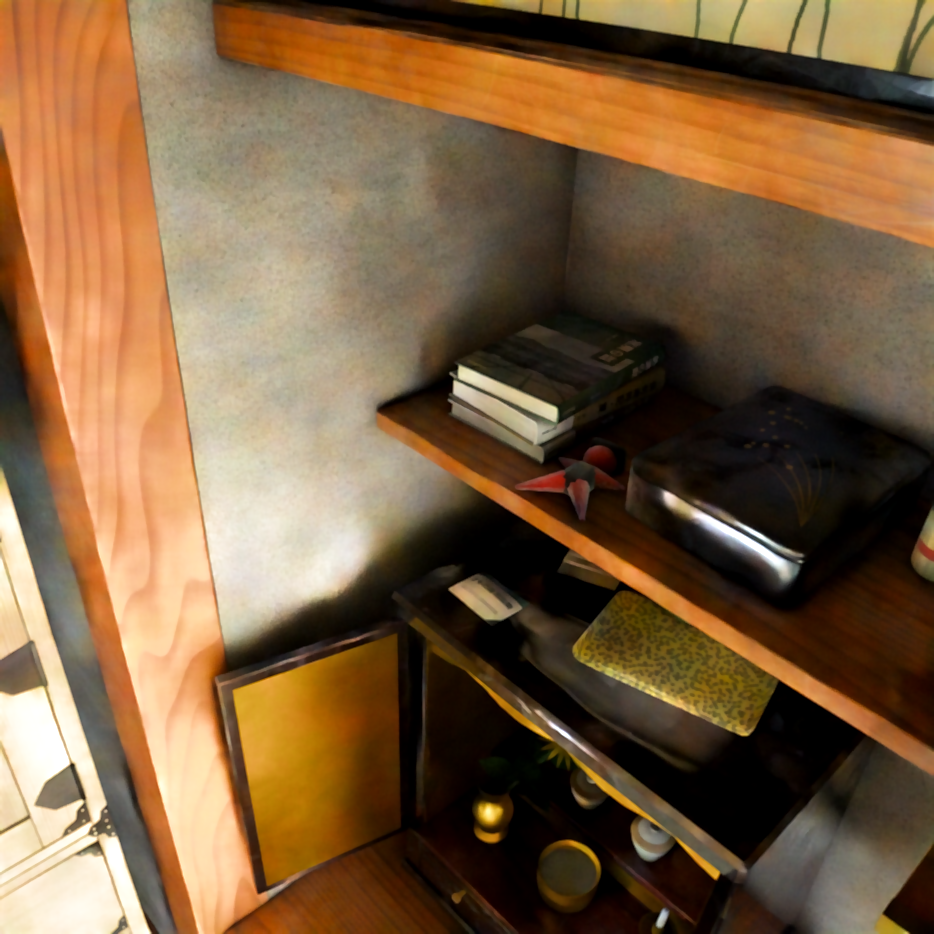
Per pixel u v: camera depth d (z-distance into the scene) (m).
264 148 0.746
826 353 0.883
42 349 0.707
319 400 0.909
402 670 1.042
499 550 1.061
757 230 0.891
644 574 0.752
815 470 0.778
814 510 0.726
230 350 0.809
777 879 0.926
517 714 0.966
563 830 1.202
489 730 1.240
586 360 0.931
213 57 0.681
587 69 0.438
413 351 0.974
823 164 0.367
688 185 0.930
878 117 0.365
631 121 0.429
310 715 1.001
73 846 0.987
